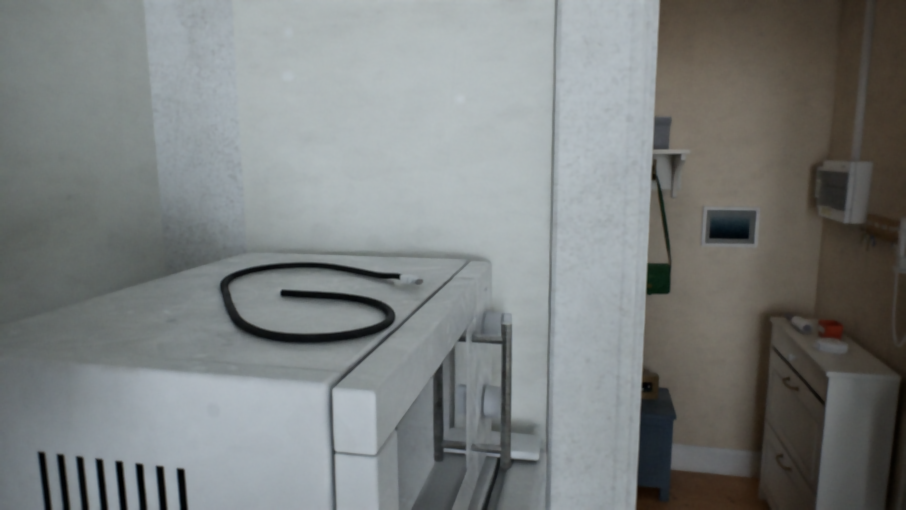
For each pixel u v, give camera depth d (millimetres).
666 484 3061
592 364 890
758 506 3036
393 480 425
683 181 3154
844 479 2296
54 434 442
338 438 393
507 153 882
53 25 807
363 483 394
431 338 516
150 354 448
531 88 860
